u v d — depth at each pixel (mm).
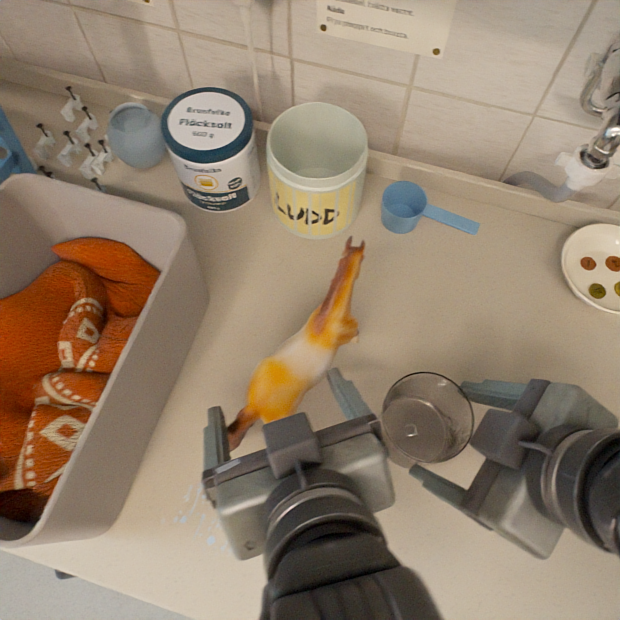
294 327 581
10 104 704
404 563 487
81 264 543
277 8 565
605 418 337
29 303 483
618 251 621
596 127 581
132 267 552
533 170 667
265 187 658
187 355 565
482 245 630
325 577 244
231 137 551
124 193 649
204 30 622
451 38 537
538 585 482
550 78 544
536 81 552
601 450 286
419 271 614
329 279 607
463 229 592
